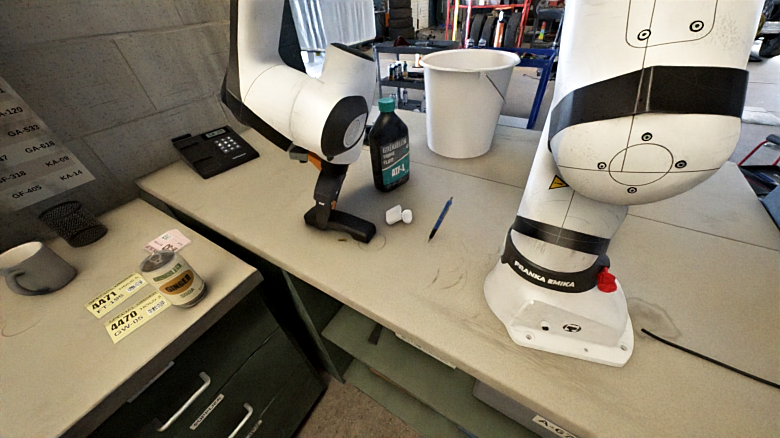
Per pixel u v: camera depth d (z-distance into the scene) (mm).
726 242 544
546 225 315
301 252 583
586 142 186
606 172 185
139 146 854
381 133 628
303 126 340
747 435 320
